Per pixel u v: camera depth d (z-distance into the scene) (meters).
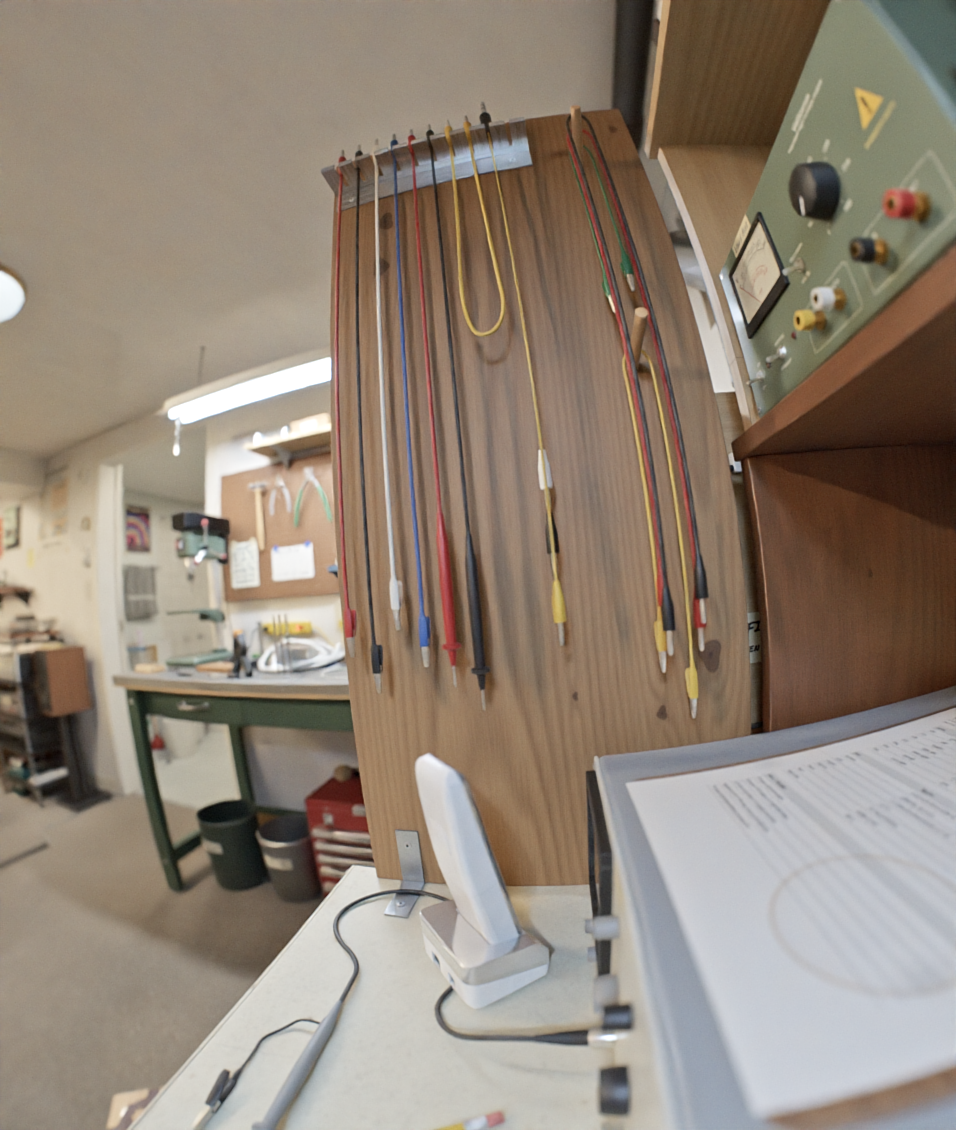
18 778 1.788
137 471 3.019
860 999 0.071
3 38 0.348
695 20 0.214
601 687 0.355
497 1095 0.149
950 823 0.124
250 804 1.561
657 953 0.122
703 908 0.136
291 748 1.847
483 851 0.246
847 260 0.164
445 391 0.396
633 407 0.342
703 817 0.204
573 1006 0.209
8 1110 0.359
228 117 0.695
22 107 0.476
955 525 0.286
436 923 0.265
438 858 0.272
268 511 1.898
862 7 0.084
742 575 0.336
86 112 0.552
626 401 0.363
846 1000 0.073
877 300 0.152
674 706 0.342
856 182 0.135
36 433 1.982
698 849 0.177
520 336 0.385
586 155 0.381
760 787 0.219
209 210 0.963
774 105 0.282
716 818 0.200
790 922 0.112
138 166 0.742
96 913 1.048
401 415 0.403
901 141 0.100
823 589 0.317
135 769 2.184
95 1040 0.577
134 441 2.143
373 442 0.407
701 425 0.349
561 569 0.367
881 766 0.194
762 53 0.230
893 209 0.109
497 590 0.377
